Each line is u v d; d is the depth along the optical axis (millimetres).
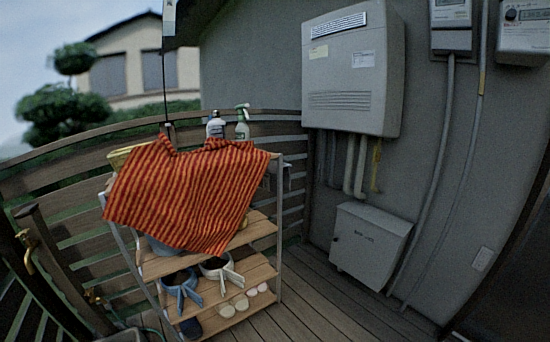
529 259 384
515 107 311
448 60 434
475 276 619
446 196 696
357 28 532
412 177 821
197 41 2469
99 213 659
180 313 709
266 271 983
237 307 999
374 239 921
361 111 705
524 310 407
